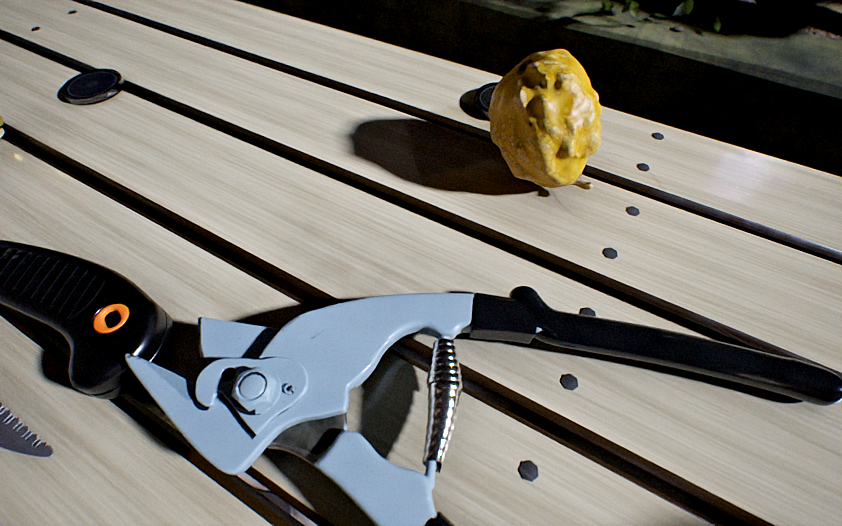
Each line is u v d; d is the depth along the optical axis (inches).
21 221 9.78
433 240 9.36
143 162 10.97
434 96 12.64
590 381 7.43
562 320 7.26
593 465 6.63
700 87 21.92
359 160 10.94
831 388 6.71
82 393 7.34
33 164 10.97
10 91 12.98
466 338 7.95
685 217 9.70
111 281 7.66
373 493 5.71
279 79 13.23
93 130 11.78
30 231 9.60
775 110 21.06
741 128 23.19
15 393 7.35
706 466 6.59
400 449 6.80
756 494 6.35
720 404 7.17
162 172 10.73
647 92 24.31
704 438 6.84
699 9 24.41
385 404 7.24
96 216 9.86
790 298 8.39
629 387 7.36
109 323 7.38
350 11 30.61
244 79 13.26
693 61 21.22
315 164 11.06
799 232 9.43
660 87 23.75
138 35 15.02
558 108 8.25
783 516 6.17
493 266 8.93
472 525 6.16
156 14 16.02
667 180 10.46
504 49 26.82
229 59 13.98
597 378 7.46
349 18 31.12
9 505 6.31
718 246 9.19
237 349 7.06
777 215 9.74
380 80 13.18
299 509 6.39
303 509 6.36
